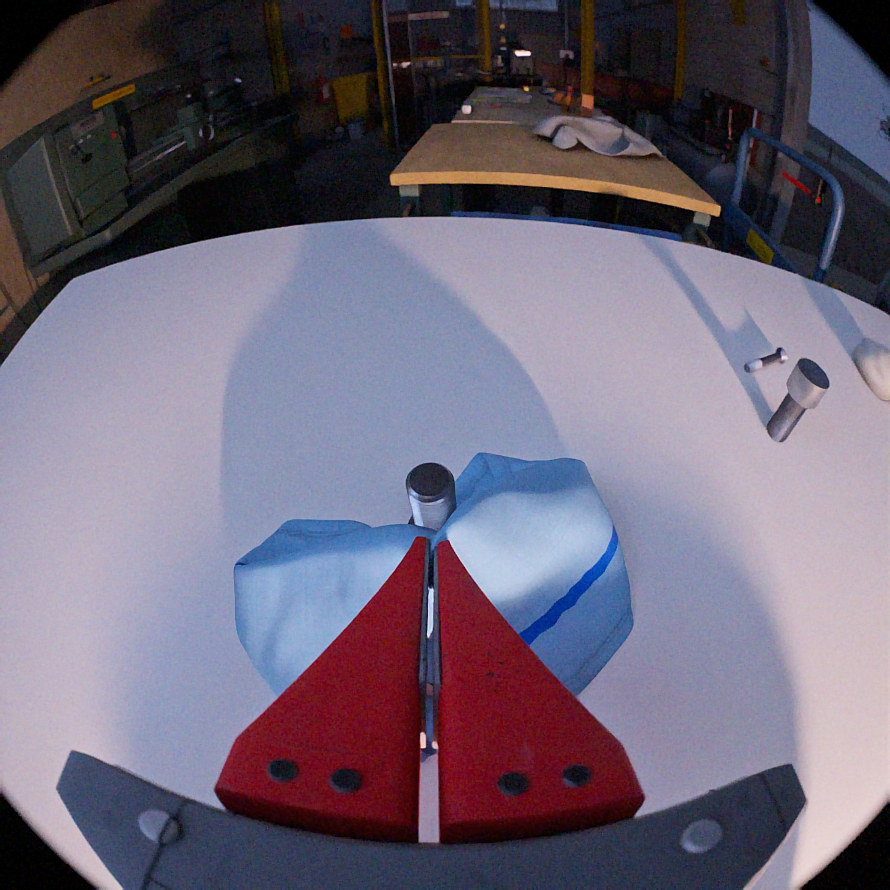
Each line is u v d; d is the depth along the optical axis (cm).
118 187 93.3
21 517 23.6
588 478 21.7
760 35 101.4
